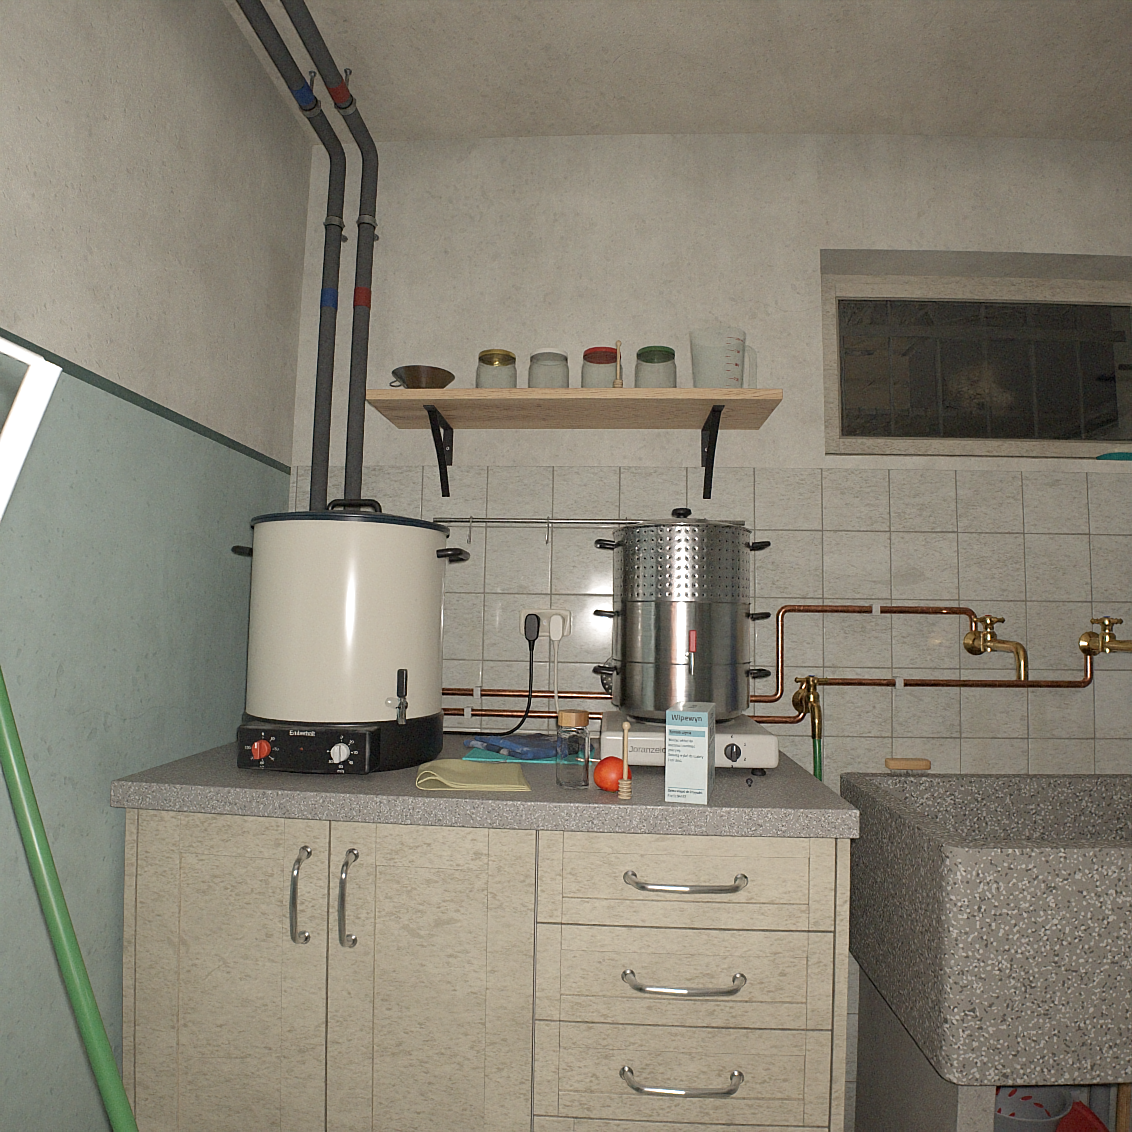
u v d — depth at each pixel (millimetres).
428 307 1746
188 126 1257
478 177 1765
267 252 1582
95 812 1056
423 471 1710
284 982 1070
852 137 1714
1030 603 1598
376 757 1176
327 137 1624
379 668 1206
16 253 889
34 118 902
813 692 1522
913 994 1158
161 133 1180
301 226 1754
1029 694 1583
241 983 1082
